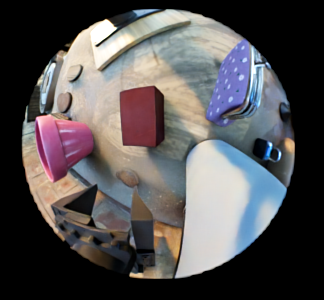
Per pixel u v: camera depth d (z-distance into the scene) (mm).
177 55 118
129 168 198
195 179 69
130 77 148
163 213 210
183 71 124
